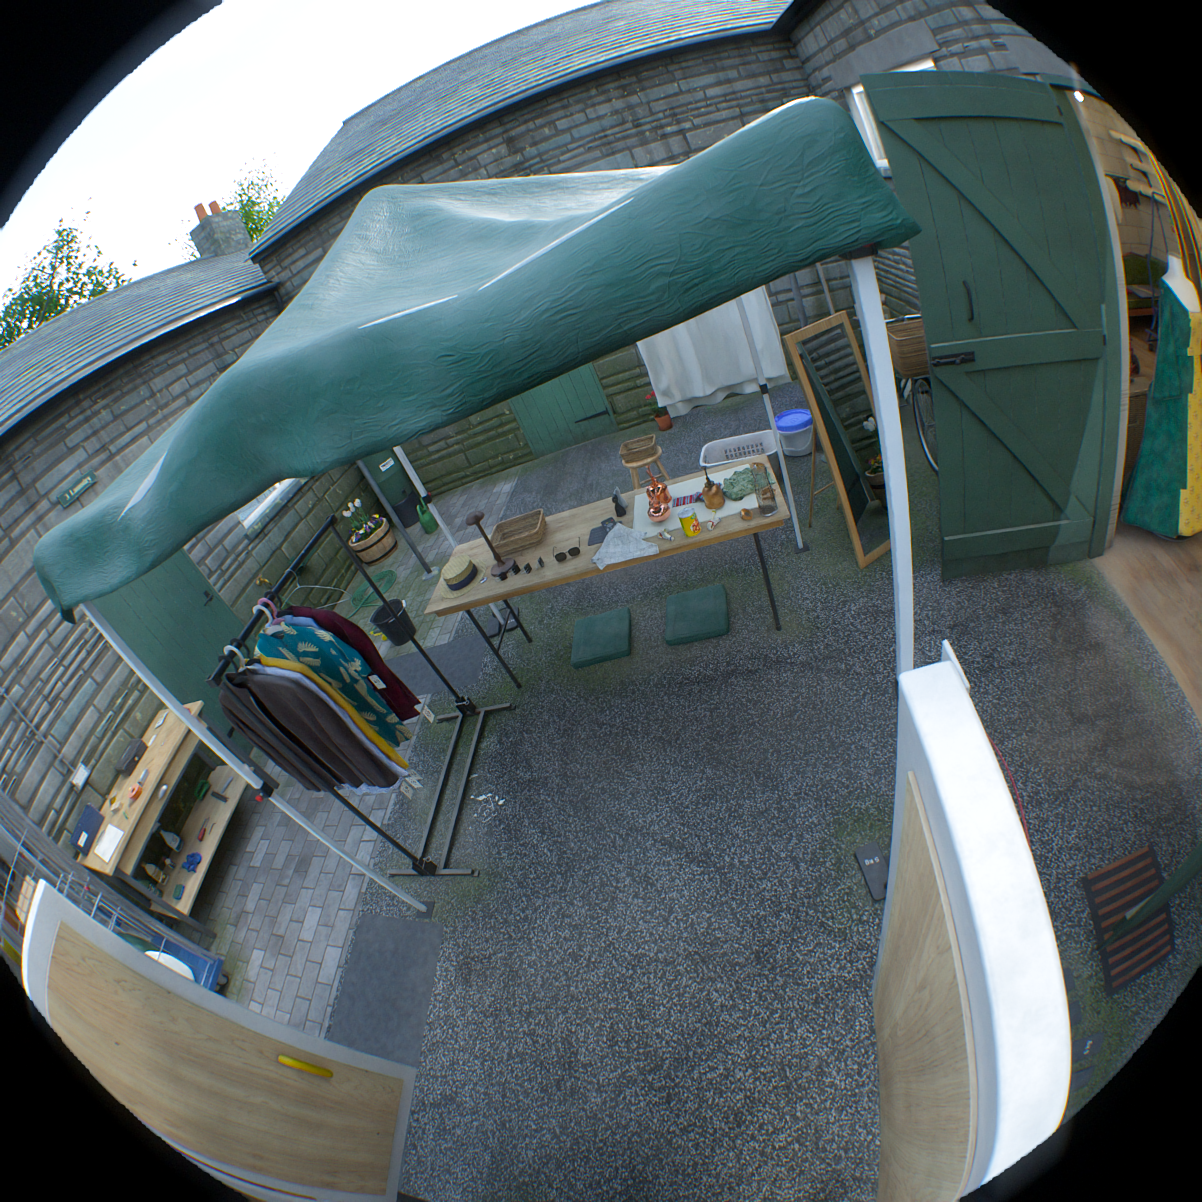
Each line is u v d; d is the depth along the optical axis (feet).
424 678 11.925
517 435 19.032
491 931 6.791
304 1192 1.932
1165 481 6.044
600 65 10.975
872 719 7.216
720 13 11.212
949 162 4.504
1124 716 5.313
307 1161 2.244
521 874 7.387
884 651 7.994
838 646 8.443
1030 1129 0.345
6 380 8.673
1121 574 6.828
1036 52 2.523
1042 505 7.061
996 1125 0.415
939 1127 0.741
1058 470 6.620
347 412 2.587
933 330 6.037
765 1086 4.194
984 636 7.364
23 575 7.168
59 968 1.494
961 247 5.213
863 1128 3.394
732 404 17.181
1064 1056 0.440
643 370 17.308
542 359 2.316
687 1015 5.138
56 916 1.699
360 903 7.796
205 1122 1.740
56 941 1.593
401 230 4.018
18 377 8.821
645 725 8.749
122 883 7.479
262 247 14.252
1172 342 4.894
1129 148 7.676
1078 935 3.825
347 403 2.560
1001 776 0.900
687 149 12.835
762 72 11.022
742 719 8.130
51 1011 1.136
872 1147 3.160
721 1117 4.060
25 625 7.082
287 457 2.780
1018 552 7.704
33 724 6.803
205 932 7.729
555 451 19.340
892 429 2.506
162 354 11.329
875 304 2.142
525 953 6.388
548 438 19.044
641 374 17.419
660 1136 4.062
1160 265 10.333
